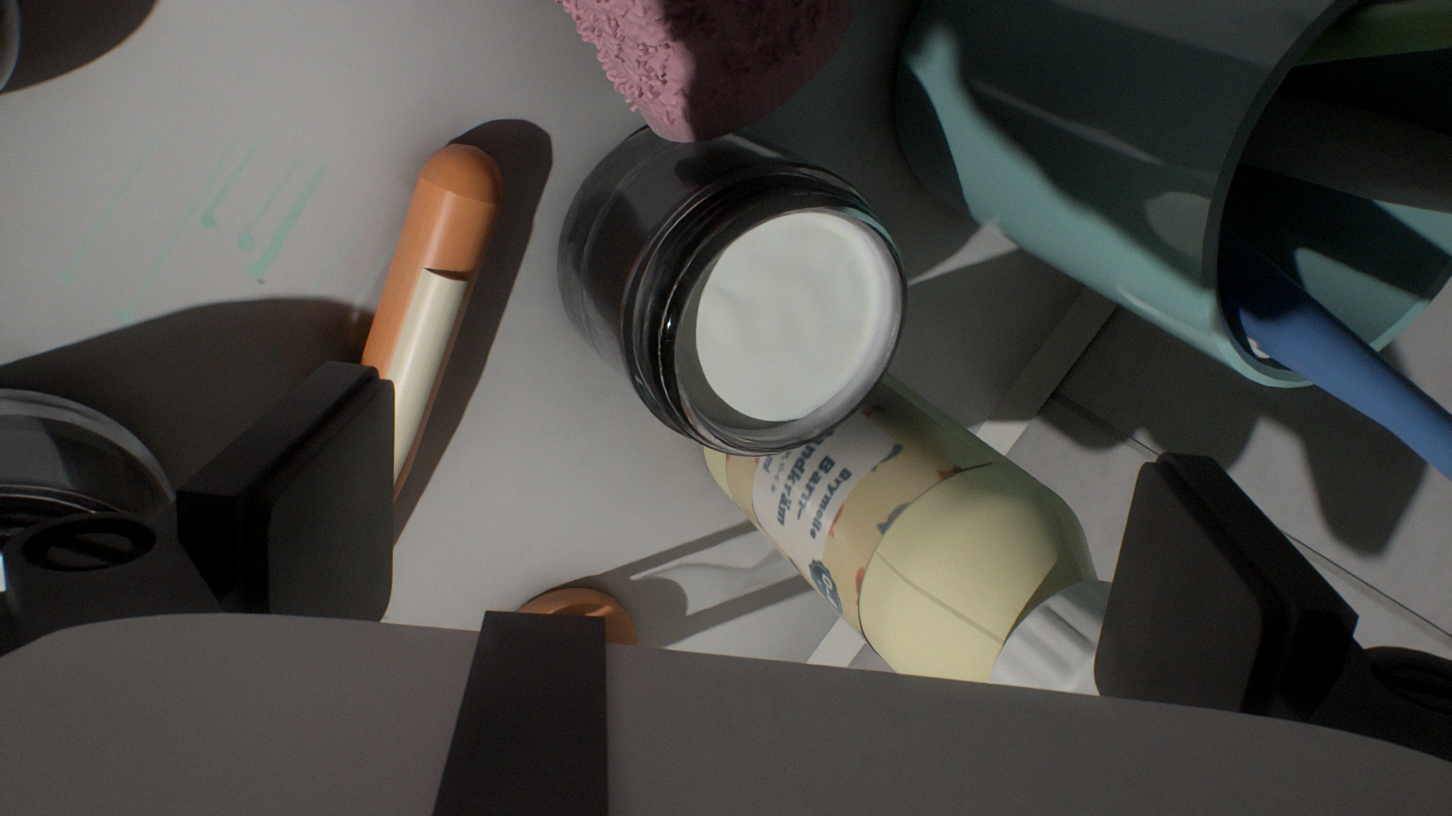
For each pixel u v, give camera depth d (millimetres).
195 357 233
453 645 75
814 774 63
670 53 211
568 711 66
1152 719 76
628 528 300
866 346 249
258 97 219
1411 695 98
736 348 234
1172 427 311
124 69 207
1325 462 280
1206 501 125
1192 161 202
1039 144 235
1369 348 207
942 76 261
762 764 64
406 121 233
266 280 233
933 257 308
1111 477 317
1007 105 243
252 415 243
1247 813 66
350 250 238
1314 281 254
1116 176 218
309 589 116
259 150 223
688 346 229
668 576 312
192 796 57
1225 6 207
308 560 115
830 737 68
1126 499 311
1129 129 214
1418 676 101
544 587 295
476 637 77
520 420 272
